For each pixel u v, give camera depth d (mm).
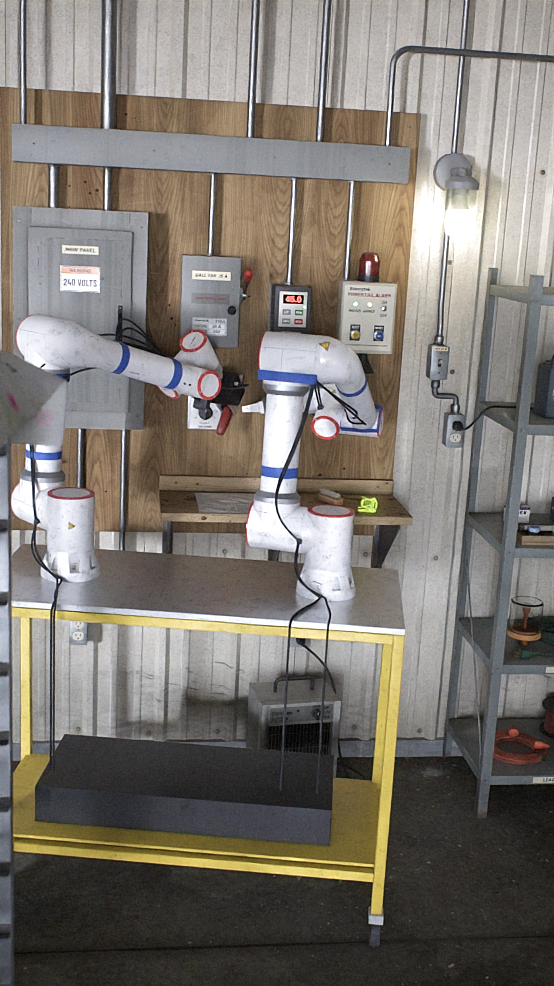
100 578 2820
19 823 2844
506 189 3370
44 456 2838
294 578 2898
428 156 3323
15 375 1672
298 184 3261
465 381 3486
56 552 2780
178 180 3219
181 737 3685
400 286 3370
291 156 3167
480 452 3565
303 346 2676
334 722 3436
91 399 3238
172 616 2613
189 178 3221
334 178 3196
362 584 2878
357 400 2839
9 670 1880
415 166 3288
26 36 3113
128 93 3180
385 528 3461
